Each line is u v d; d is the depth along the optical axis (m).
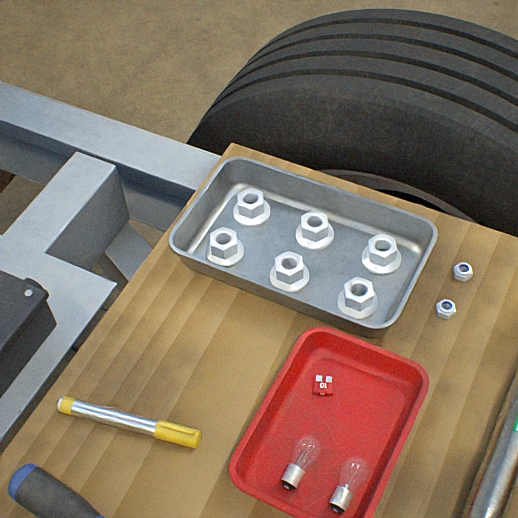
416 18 1.154
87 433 0.763
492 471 0.684
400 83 1.081
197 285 0.858
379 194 0.919
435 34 1.124
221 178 0.908
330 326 0.818
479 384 0.770
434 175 1.088
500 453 0.693
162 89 2.277
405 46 1.114
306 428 0.749
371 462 0.725
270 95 1.154
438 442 0.737
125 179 1.126
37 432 0.766
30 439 0.763
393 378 0.772
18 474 0.706
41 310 0.820
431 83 1.065
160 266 0.876
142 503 0.719
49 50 2.411
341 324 0.800
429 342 0.800
